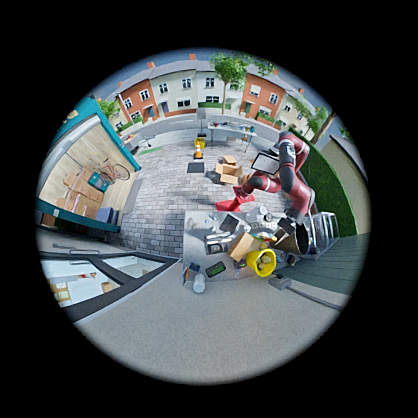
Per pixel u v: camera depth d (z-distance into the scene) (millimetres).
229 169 1632
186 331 115
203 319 176
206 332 115
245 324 124
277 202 1584
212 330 122
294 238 323
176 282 480
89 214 1013
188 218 670
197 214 678
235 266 514
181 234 1417
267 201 1590
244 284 425
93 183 1266
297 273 319
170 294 327
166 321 144
